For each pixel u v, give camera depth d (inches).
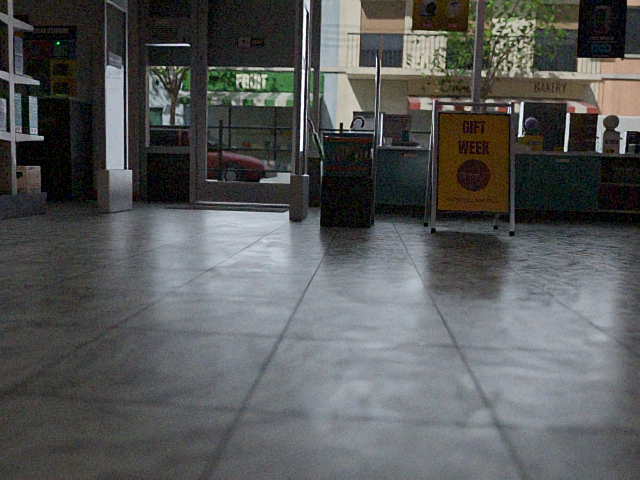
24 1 201.62
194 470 22.86
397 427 27.43
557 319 49.70
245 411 28.73
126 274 64.49
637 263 85.99
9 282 57.95
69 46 190.94
